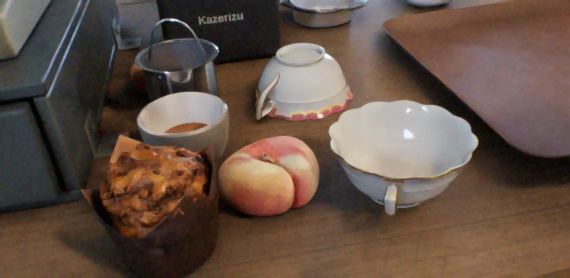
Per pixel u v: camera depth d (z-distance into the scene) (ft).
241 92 1.872
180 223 1.024
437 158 1.347
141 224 1.024
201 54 1.688
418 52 2.015
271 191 1.225
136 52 2.256
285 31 2.342
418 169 1.357
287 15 2.516
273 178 1.236
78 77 1.540
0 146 1.229
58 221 1.337
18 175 1.279
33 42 1.426
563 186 1.308
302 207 1.313
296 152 1.287
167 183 1.029
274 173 1.245
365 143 1.404
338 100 1.705
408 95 1.762
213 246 1.173
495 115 1.590
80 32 1.653
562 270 1.100
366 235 1.214
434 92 1.766
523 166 1.390
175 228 1.024
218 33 1.999
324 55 1.705
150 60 1.649
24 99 1.677
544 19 2.209
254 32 2.022
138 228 1.026
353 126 1.379
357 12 2.477
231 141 1.600
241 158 1.292
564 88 1.699
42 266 1.204
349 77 1.910
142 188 1.037
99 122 1.720
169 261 1.083
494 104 1.645
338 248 1.185
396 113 1.402
